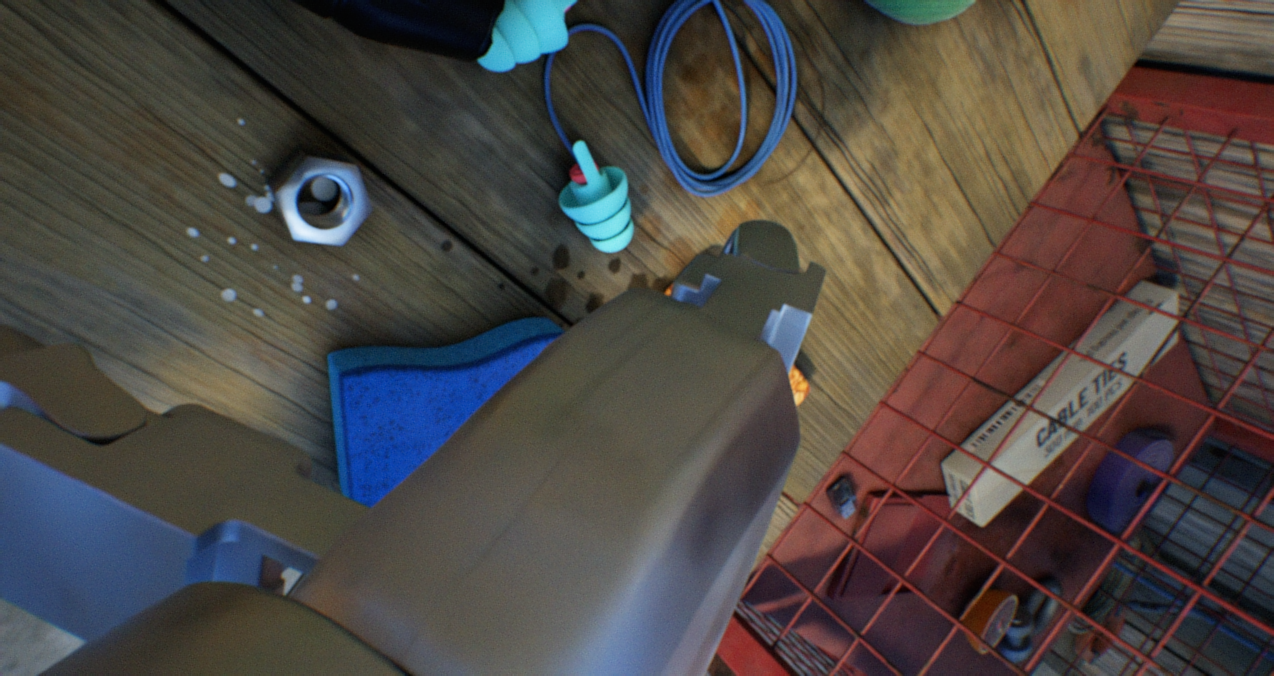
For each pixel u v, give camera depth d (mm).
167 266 307
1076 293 854
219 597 81
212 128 298
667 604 99
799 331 163
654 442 106
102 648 75
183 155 297
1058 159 557
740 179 413
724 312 147
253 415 343
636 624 95
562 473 101
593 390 112
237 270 320
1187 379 1058
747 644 664
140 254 301
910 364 756
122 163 288
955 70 478
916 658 959
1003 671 1091
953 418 821
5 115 268
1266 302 911
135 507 108
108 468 113
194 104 293
